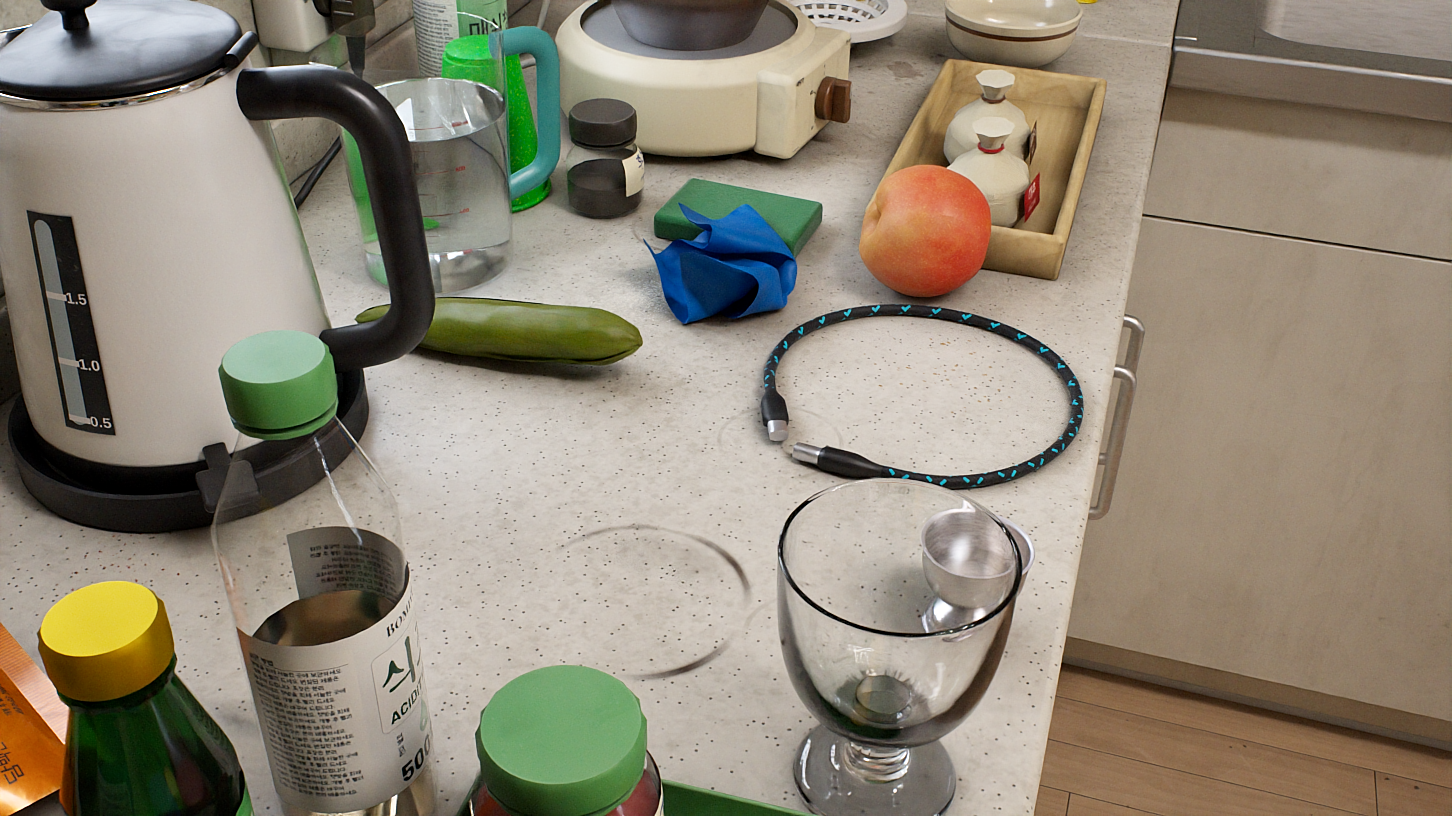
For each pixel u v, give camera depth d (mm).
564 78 1071
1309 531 1549
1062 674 1822
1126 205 1018
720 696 621
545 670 506
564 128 1111
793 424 790
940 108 1135
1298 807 1653
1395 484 1487
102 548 695
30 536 701
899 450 772
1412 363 1410
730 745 598
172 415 683
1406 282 1368
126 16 660
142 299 654
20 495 727
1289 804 1656
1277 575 1593
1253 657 1664
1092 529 1636
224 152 651
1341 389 1448
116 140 619
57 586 672
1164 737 1738
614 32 1082
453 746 595
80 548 695
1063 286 921
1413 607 1561
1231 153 1353
